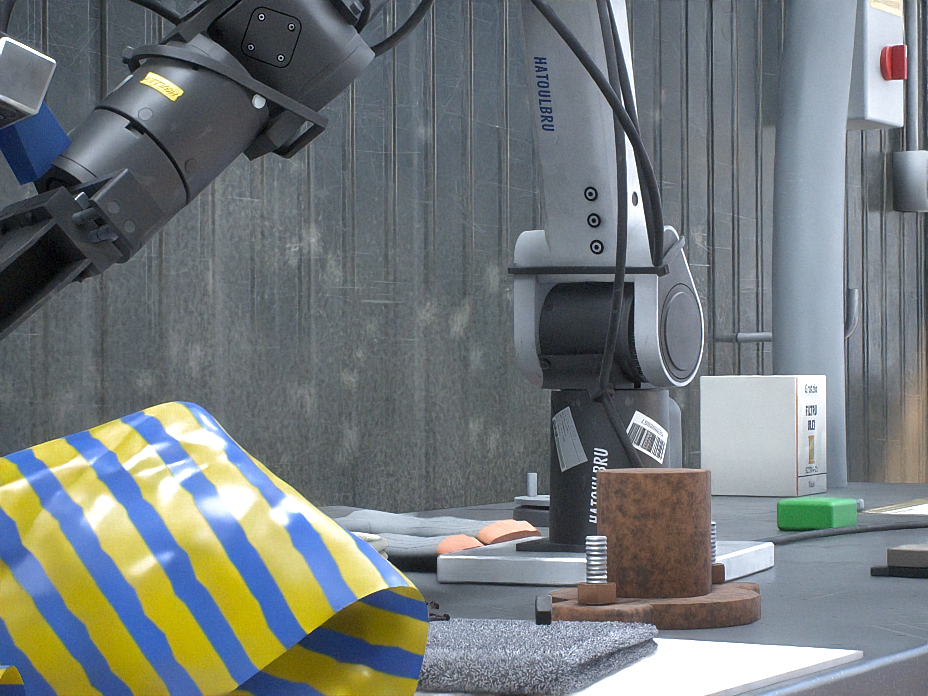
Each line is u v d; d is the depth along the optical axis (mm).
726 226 2550
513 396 2154
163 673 672
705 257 2504
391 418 1979
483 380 2108
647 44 2392
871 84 2725
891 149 2971
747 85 2600
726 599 1091
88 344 1648
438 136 2047
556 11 1303
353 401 1931
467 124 2089
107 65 1668
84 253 983
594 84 1302
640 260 1312
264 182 1828
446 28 2060
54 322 1618
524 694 843
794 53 2401
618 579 1104
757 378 2168
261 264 1824
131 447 702
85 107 1648
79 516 682
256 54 1048
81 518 682
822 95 2381
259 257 1821
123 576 674
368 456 1949
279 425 1842
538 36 1312
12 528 682
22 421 1589
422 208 2024
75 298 1637
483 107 2113
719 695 849
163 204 1016
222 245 1781
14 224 1012
